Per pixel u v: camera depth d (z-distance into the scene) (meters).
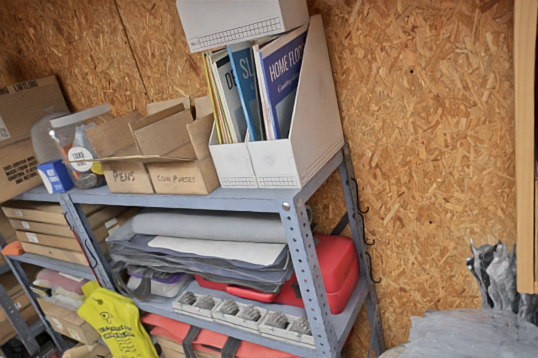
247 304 1.034
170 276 1.139
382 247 0.981
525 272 0.527
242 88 0.700
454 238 0.868
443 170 0.814
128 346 1.240
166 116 0.926
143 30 1.082
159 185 0.870
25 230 1.485
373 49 0.781
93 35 1.200
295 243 0.709
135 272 1.159
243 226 0.888
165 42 1.059
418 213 0.888
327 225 1.044
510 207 0.774
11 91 1.237
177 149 0.942
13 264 1.715
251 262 0.849
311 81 0.746
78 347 1.844
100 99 1.323
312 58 0.751
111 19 1.129
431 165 0.823
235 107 0.728
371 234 0.981
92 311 1.211
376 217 0.951
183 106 0.973
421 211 0.882
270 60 0.637
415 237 0.919
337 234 1.026
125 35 1.127
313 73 0.754
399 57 0.762
